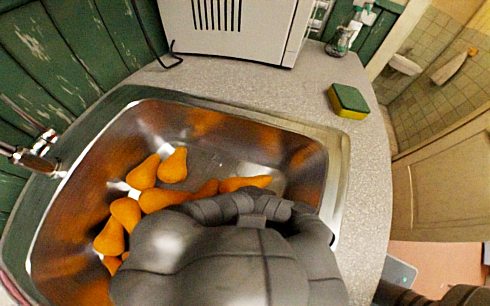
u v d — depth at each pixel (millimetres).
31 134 143
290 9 202
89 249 203
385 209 184
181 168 315
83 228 195
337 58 454
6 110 87
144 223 71
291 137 260
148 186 297
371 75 628
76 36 139
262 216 78
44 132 133
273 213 137
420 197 804
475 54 475
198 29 282
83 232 194
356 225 172
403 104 1472
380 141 254
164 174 294
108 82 266
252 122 254
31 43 77
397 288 390
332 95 288
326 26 497
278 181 372
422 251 818
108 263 196
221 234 70
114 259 210
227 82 303
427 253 801
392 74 1257
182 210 97
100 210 238
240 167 384
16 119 108
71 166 173
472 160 492
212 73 320
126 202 256
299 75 344
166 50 376
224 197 131
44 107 152
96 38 177
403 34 375
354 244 157
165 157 380
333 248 152
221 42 311
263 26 251
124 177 295
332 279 65
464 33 500
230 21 252
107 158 240
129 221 247
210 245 62
